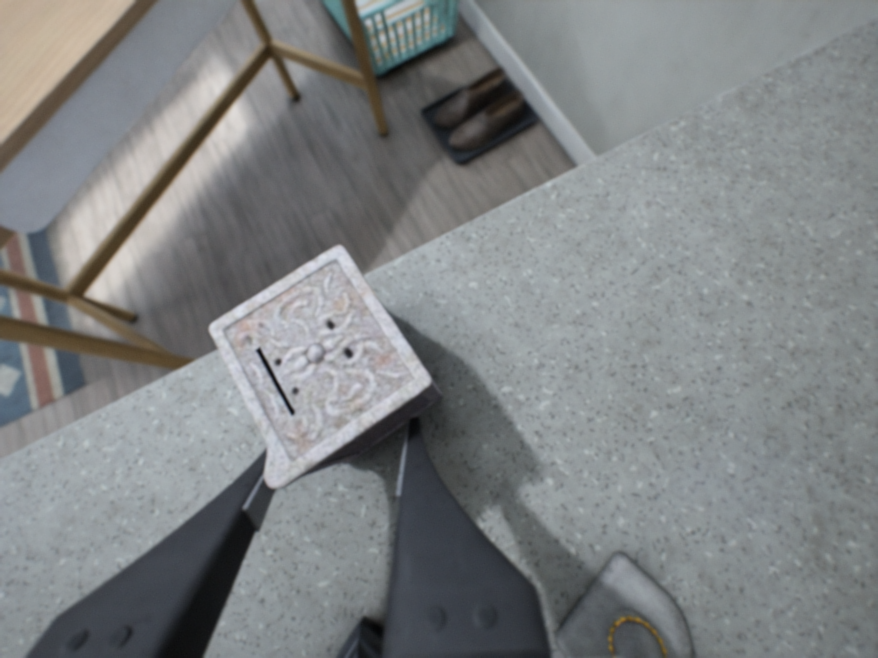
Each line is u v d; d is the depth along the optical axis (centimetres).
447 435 19.7
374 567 18.3
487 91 130.5
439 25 135.4
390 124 137.3
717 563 17.5
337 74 118.8
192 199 133.7
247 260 125.8
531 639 7.4
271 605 18.1
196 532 10.7
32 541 19.5
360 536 18.7
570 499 18.6
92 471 20.3
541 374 20.3
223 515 11.2
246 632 17.9
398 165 132.3
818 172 22.5
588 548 17.9
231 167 136.4
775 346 19.9
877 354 19.5
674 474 18.6
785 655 16.4
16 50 52.6
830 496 17.9
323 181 132.4
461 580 8.5
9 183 51.6
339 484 19.4
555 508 18.5
